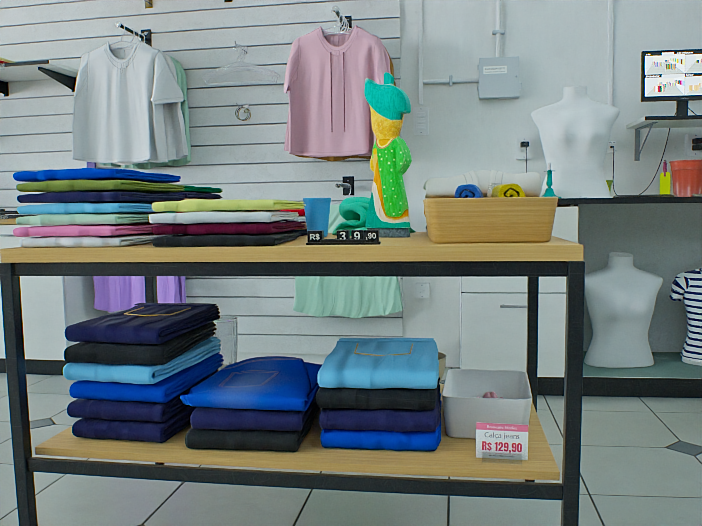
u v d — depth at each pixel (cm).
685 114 293.3
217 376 161.8
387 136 159.1
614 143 313.4
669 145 312.9
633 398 278.0
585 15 313.3
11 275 139.7
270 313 348.7
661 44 309.2
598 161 286.3
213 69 341.4
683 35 307.3
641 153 315.2
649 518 170.7
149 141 315.1
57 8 351.5
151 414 147.6
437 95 327.4
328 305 331.5
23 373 143.4
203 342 175.5
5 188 365.8
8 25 356.9
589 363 296.6
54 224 139.0
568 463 125.3
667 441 226.4
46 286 322.2
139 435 147.9
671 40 308.4
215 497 189.0
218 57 340.4
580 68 315.9
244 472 136.4
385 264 127.9
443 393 150.8
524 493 127.9
